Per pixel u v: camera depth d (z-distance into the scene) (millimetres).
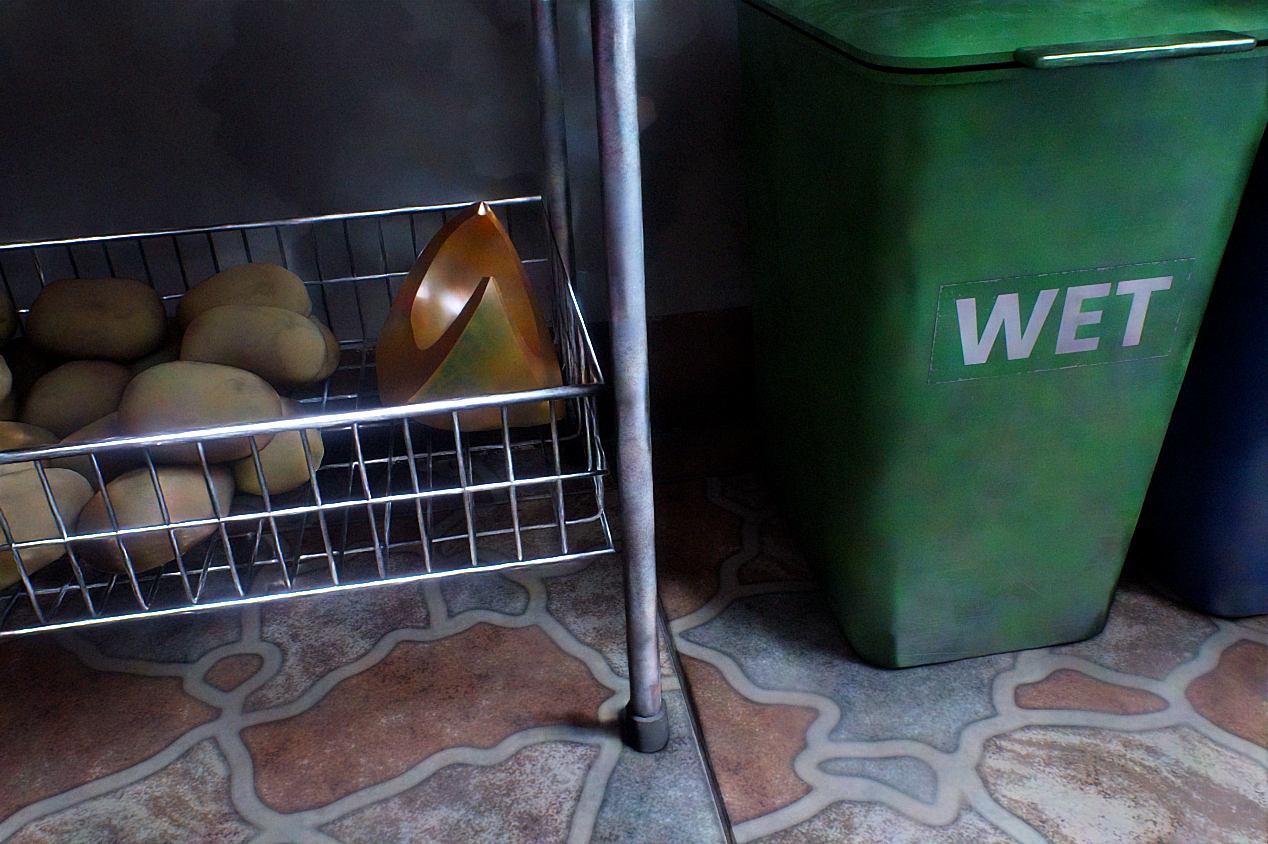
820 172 527
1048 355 501
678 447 822
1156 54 407
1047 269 478
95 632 660
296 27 660
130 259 712
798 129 552
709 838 507
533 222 745
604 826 515
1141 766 534
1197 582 622
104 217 696
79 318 597
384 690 604
